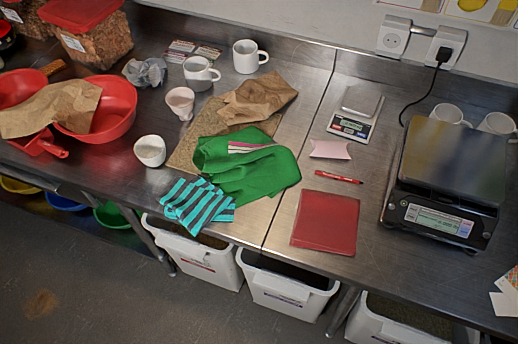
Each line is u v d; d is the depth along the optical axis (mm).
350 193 991
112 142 1098
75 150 1082
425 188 863
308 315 1422
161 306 1691
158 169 1041
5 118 1053
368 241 912
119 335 1623
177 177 1024
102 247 1857
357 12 1089
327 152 1043
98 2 1182
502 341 1430
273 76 1251
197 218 942
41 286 1749
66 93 1073
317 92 1210
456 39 1013
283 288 1130
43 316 1672
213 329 1633
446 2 967
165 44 1359
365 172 1029
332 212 945
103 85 1127
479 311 816
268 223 943
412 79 1180
